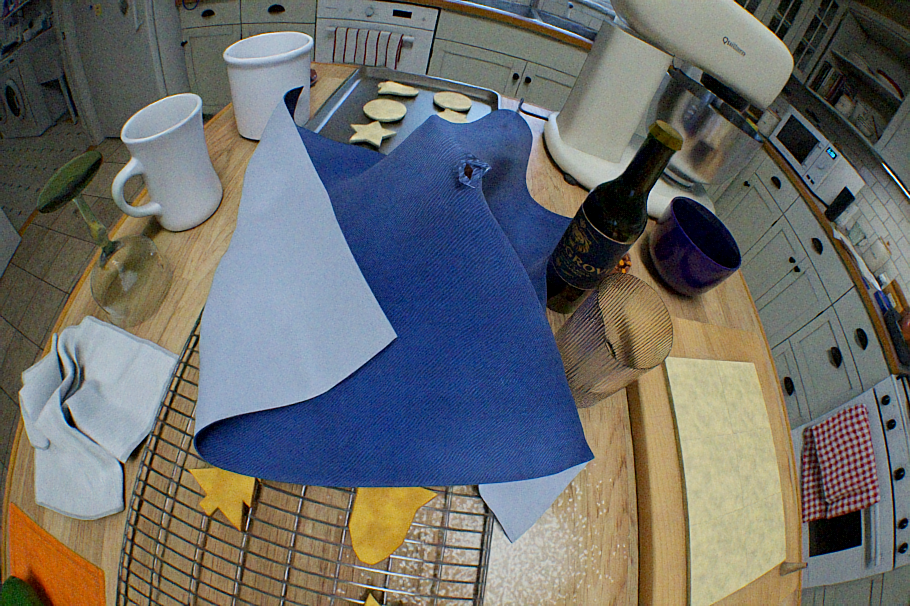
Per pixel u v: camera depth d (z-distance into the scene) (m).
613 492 0.245
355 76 0.528
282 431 0.199
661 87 0.432
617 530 0.225
